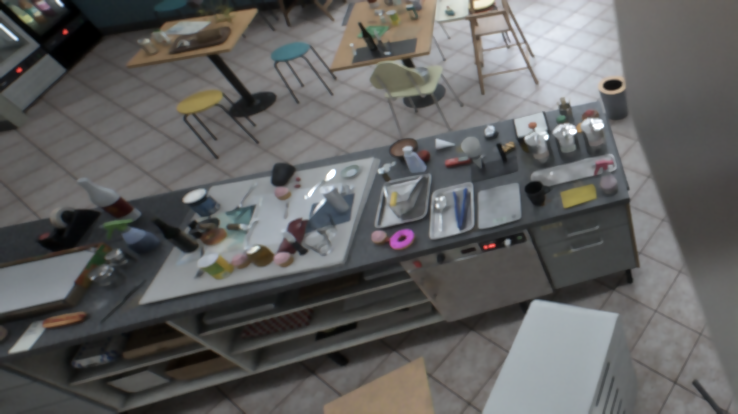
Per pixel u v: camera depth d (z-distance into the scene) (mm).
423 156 2584
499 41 5162
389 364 2708
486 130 2718
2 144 4205
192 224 2296
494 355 2725
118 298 2077
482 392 2584
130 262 2186
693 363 2657
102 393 2292
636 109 769
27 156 4080
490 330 2832
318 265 2143
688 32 356
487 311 2919
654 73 535
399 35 3867
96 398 2262
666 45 441
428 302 2682
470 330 2836
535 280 2606
